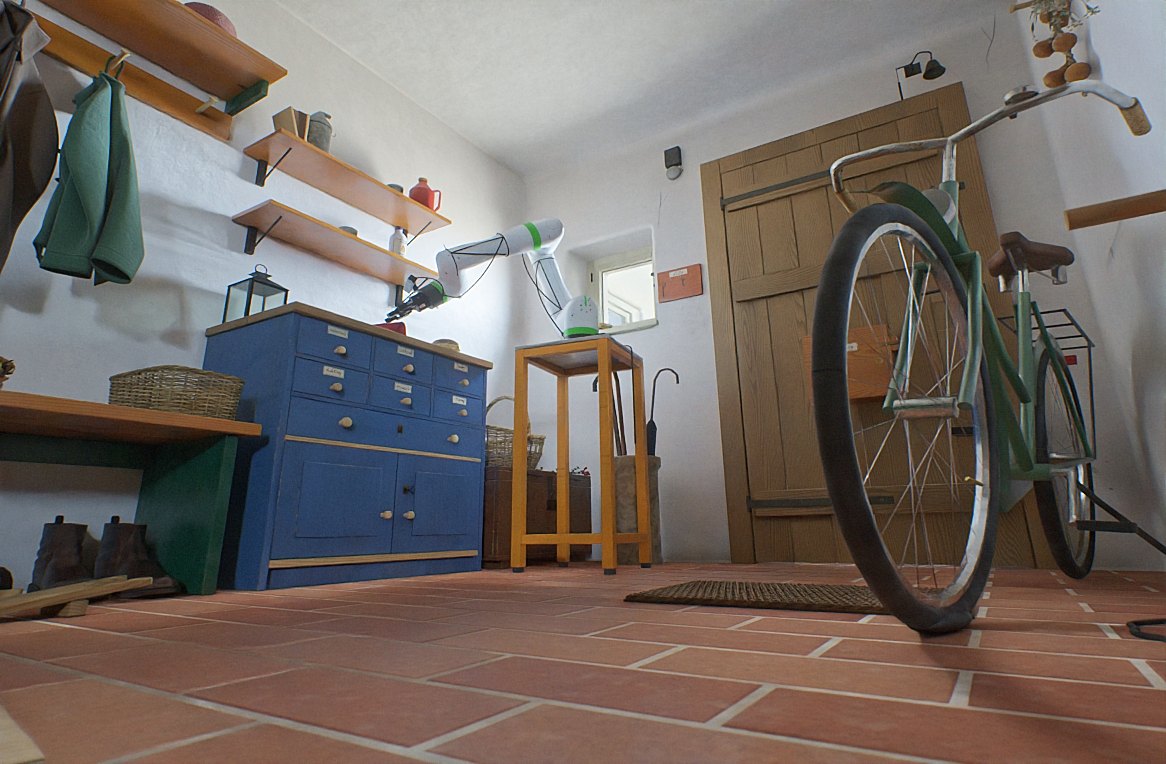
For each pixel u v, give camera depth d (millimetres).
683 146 3197
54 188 1735
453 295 2485
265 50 2381
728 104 3066
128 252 1601
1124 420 2021
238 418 1800
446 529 2123
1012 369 1383
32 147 1618
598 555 2885
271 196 2295
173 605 1283
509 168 3601
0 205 1485
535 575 1993
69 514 1638
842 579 1725
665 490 2791
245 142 2245
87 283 1761
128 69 1927
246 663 709
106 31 1888
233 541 1667
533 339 3406
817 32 2636
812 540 2379
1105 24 1474
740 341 2727
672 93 2997
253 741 445
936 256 1069
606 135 3312
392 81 2895
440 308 2939
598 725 473
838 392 707
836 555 2324
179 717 505
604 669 658
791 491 2443
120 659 739
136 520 1719
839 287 750
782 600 1144
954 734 442
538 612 1115
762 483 2529
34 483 1589
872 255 2501
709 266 2897
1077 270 2187
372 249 2376
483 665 684
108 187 1666
